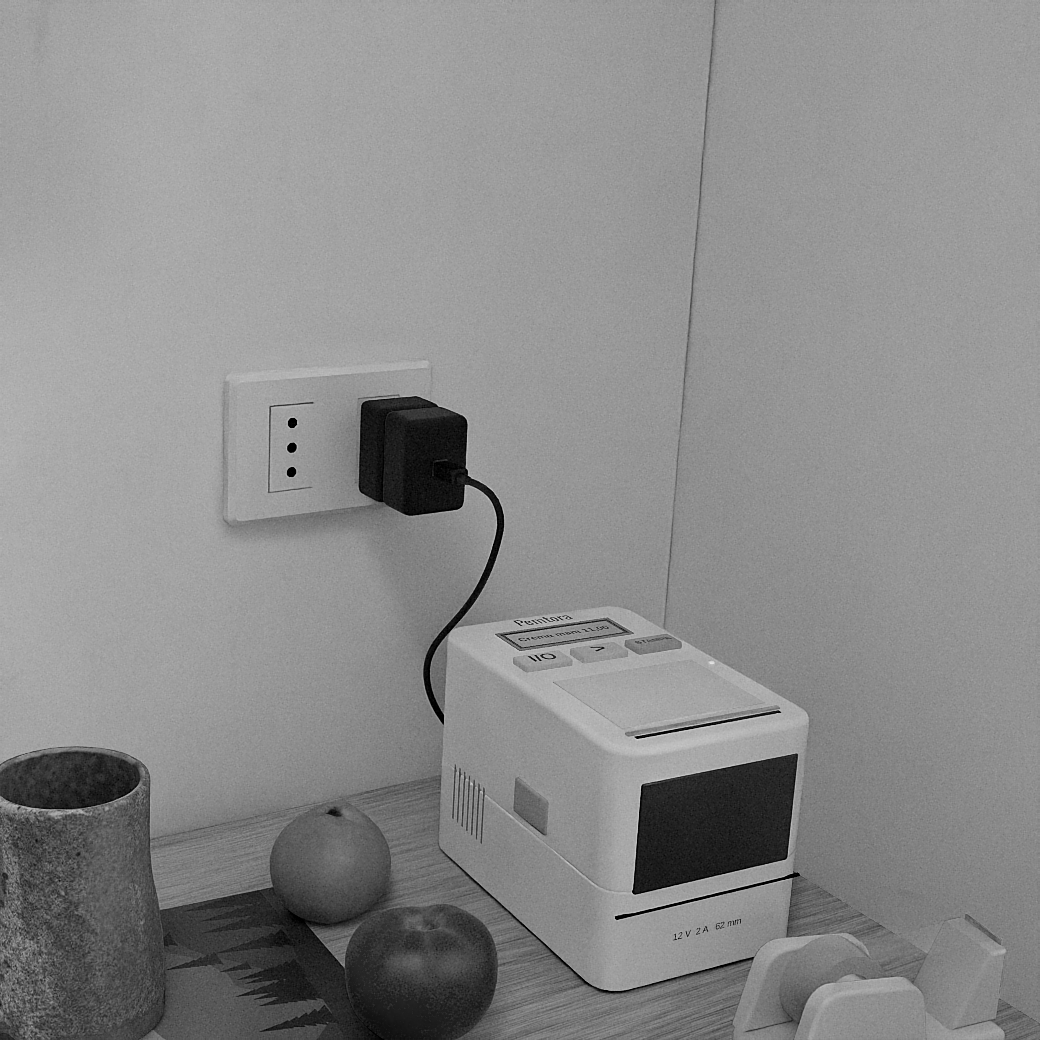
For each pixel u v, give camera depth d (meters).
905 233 0.923
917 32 0.901
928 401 0.923
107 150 0.848
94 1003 0.745
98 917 0.740
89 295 0.862
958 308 0.900
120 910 0.747
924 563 0.939
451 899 0.900
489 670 0.880
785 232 0.997
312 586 0.975
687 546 1.100
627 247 1.031
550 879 0.848
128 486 0.900
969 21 0.873
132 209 0.863
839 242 0.963
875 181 0.936
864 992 0.736
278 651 0.974
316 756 1.006
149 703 0.939
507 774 0.874
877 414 0.954
